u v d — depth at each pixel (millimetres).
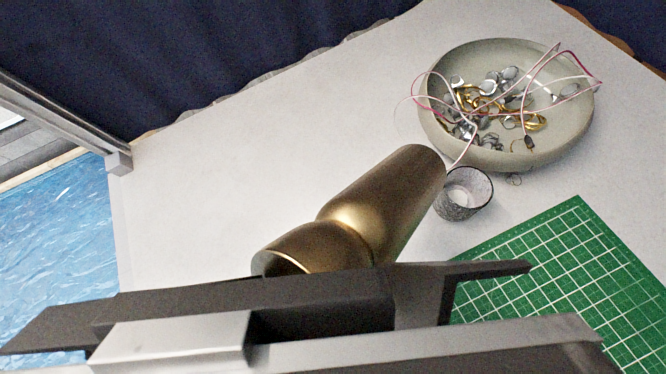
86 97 504
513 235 424
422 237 446
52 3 380
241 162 557
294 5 537
